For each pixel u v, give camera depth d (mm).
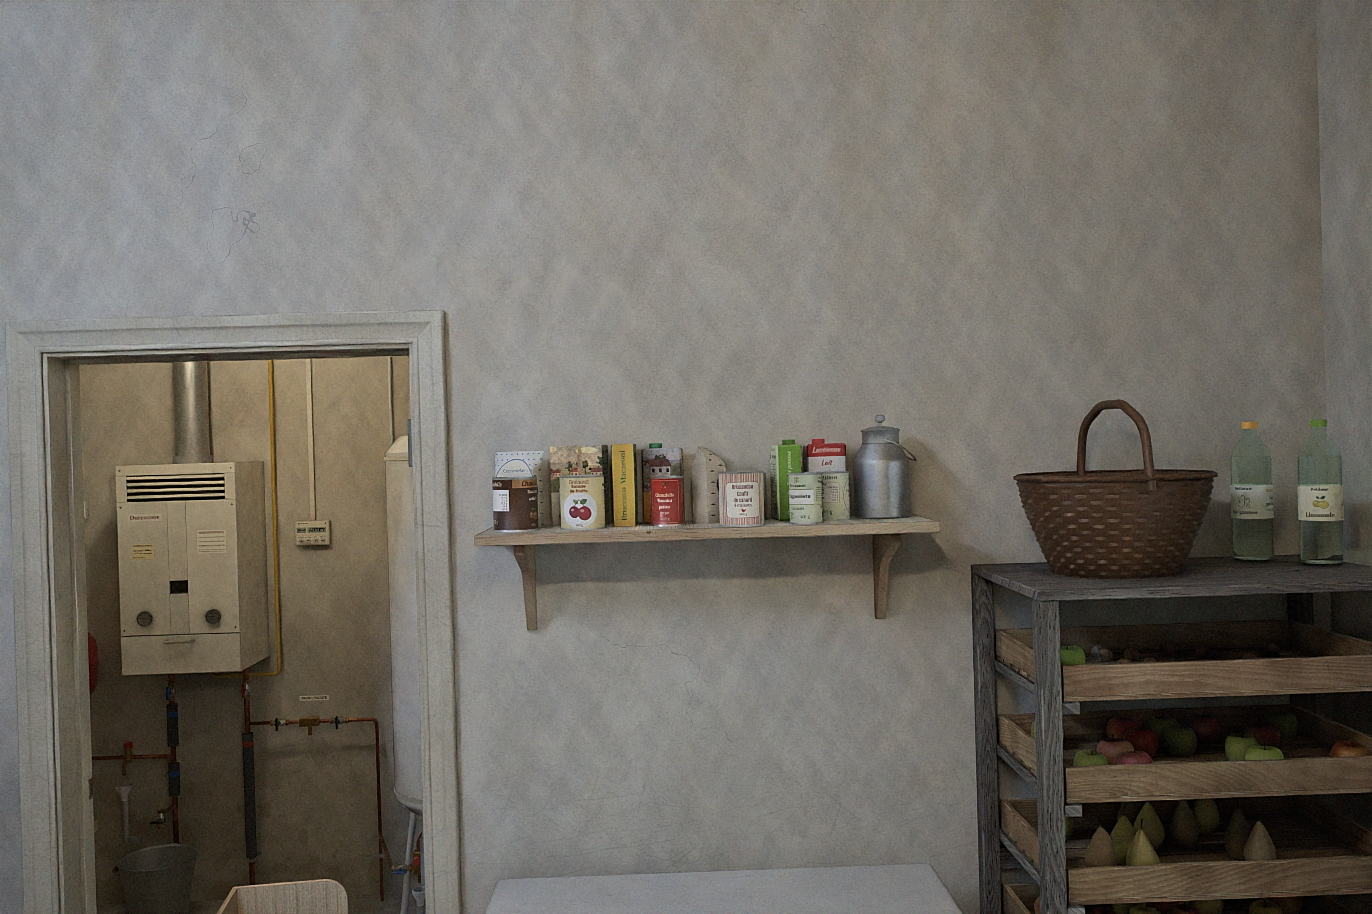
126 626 4389
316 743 4738
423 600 2693
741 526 2478
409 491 4223
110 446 4710
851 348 2729
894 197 2730
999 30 2735
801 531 2468
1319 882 2270
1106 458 2747
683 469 2692
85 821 2773
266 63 2691
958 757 2741
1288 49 2753
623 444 2579
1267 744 2505
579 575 2716
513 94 2706
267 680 4732
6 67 2675
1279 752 2337
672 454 2641
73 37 2679
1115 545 2362
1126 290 2746
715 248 2720
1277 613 2759
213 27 2687
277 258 2694
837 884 2526
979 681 2691
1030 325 2740
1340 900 2757
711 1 2717
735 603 2726
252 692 4730
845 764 2734
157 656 4391
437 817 2700
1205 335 2751
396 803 4748
